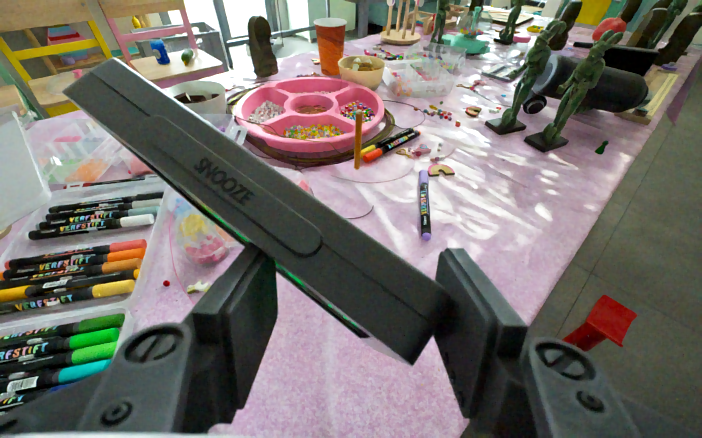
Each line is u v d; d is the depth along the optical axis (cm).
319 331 29.1
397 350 7.4
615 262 129.8
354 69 66.2
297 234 8.2
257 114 59.9
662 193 164.2
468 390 7.0
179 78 158.5
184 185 8.9
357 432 23.4
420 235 38.3
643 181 171.7
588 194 44.8
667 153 193.5
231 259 35.1
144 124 9.5
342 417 24.1
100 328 27.9
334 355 27.6
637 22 239.9
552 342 5.9
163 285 32.4
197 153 9.1
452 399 25.2
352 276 8.0
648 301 116.5
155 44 155.7
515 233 38.9
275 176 9.1
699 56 94.8
